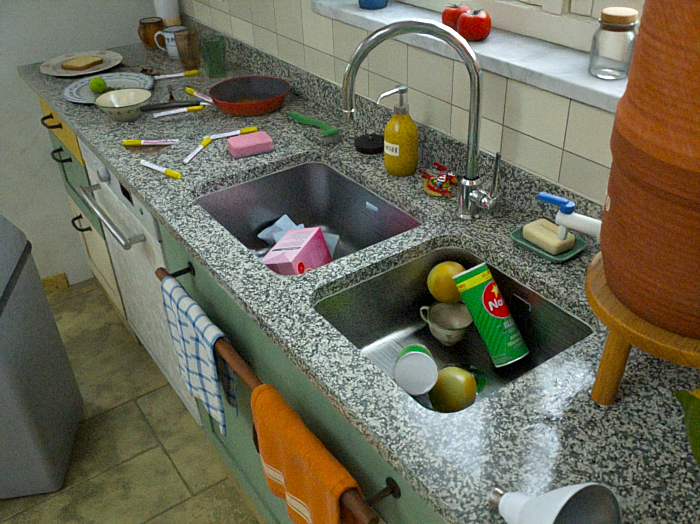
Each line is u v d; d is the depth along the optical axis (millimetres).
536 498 710
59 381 1987
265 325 1088
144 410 2175
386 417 903
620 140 752
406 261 1263
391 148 1462
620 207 778
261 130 1747
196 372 1361
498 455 843
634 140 721
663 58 667
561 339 1162
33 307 1847
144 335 2201
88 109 1921
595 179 1194
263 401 1087
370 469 1010
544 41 1351
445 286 1258
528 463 832
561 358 987
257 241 1661
